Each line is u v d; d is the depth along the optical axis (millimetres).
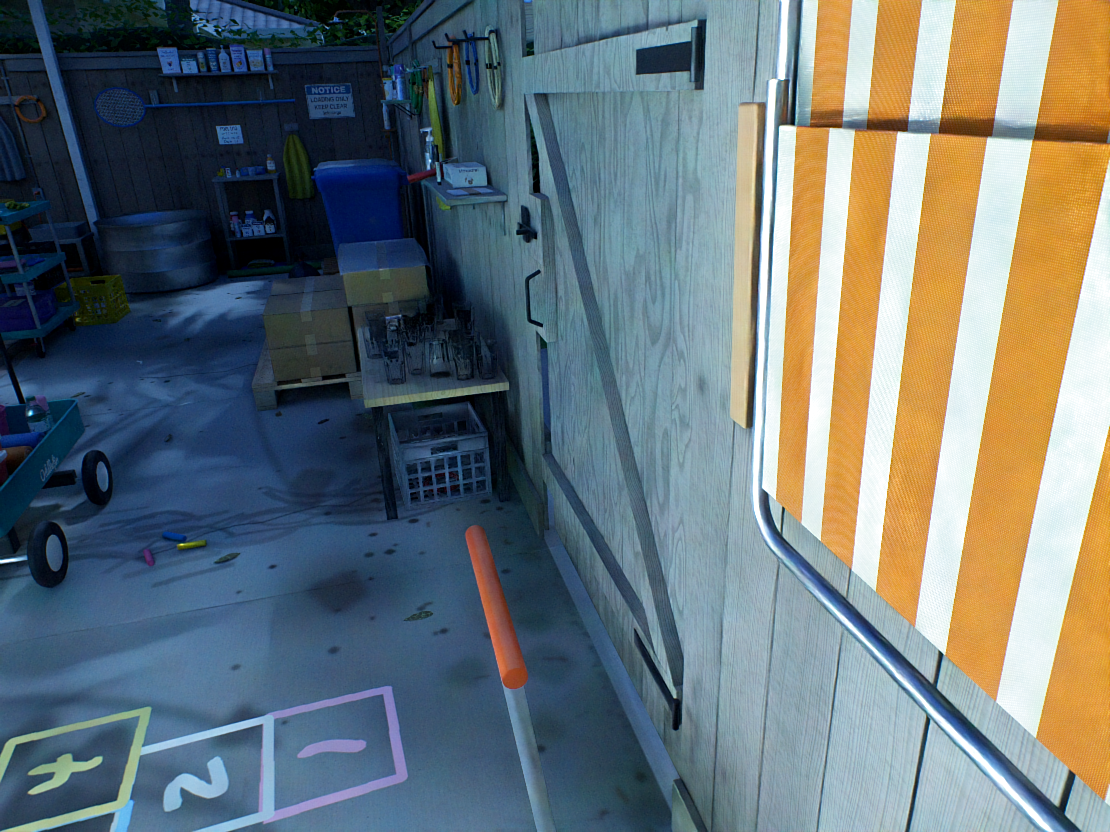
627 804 1671
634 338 1575
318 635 2237
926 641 760
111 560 2655
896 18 621
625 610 1781
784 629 1047
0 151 6459
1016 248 499
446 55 3428
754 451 898
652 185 1373
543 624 2239
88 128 6603
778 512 1017
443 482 3082
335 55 6830
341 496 3009
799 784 1066
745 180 815
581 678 2029
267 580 2504
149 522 2885
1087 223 448
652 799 1680
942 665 742
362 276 3762
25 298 5052
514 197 2402
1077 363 469
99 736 1917
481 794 1709
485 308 3296
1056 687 526
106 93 6542
